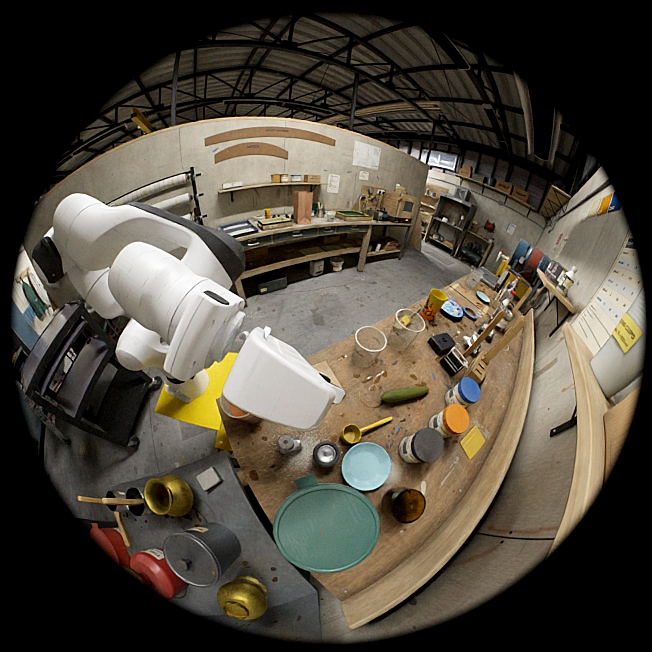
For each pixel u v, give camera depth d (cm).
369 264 300.9
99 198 51.5
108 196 59.1
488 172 245.5
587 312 20.0
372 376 51.6
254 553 19.6
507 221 271.4
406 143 380.4
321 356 55.3
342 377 50.8
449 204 383.3
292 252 215.7
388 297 235.3
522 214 225.0
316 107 203.3
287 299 213.8
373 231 324.3
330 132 148.6
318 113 318.7
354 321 196.7
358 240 290.1
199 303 9.5
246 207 176.9
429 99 124.7
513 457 24.7
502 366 56.2
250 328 177.1
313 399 10.9
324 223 181.1
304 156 163.2
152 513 15.2
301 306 206.8
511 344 66.6
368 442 38.2
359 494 20.9
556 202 82.0
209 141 94.8
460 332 68.7
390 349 59.3
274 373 10.3
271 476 30.6
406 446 33.5
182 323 9.0
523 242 78.0
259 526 26.1
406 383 50.4
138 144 47.5
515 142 106.9
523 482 14.9
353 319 198.8
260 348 10.4
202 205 143.2
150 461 70.8
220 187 141.3
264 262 193.1
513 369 55.0
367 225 215.9
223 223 173.9
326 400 11.1
